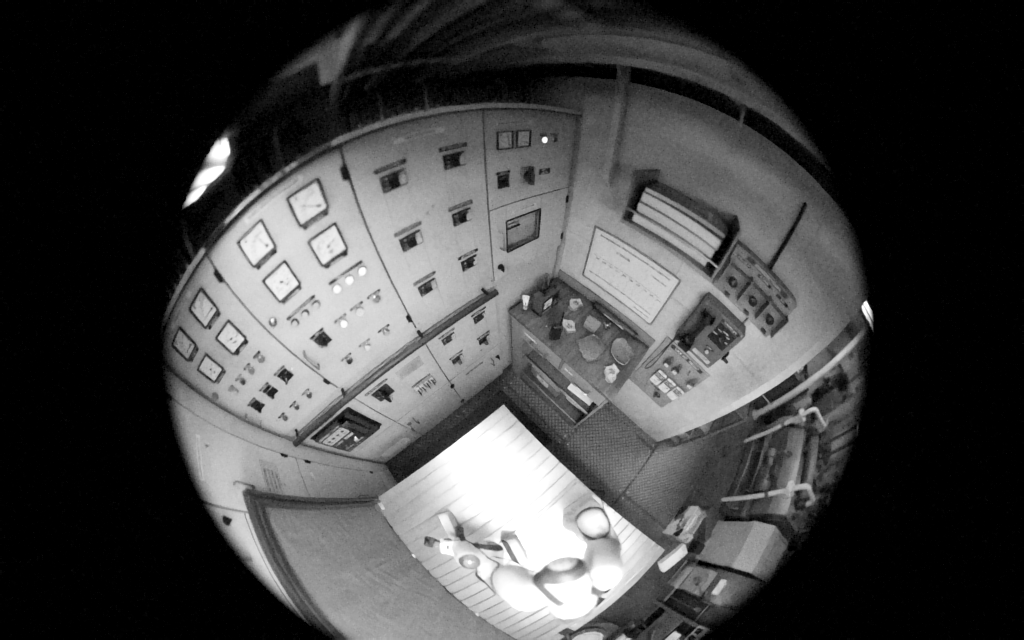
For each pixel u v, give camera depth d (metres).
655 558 0.585
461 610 0.428
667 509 1.255
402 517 0.765
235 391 0.297
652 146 0.550
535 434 1.753
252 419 0.390
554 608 0.208
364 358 0.781
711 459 1.446
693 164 0.474
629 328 1.238
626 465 1.560
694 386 1.037
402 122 0.355
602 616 0.645
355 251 0.515
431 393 1.344
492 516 0.815
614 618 0.604
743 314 0.622
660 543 1.060
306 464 0.605
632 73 0.435
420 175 0.506
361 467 1.088
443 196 0.613
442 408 1.587
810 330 0.311
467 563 0.432
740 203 0.412
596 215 1.001
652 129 0.493
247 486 0.189
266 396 0.439
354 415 0.879
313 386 0.627
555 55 0.283
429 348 1.067
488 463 0.972
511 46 0.320
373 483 1.068
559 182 0.916
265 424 0.457
